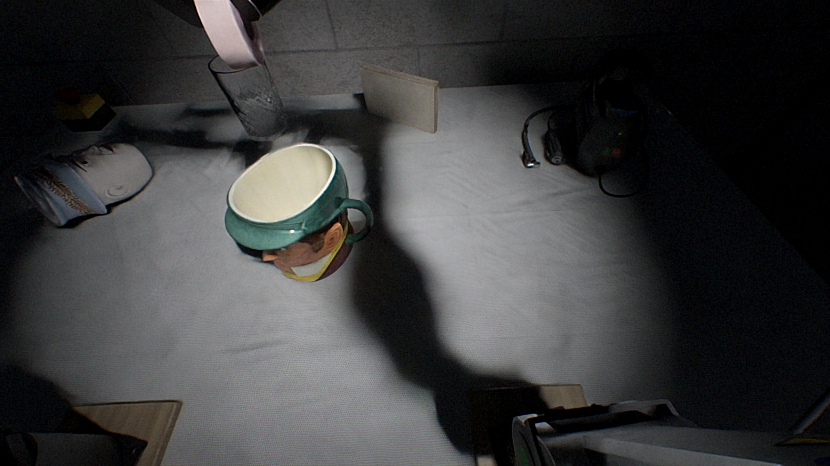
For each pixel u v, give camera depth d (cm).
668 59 77.5
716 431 13.4
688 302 41.5
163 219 54.2
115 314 43.8
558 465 16.5
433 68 78.8
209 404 36.5
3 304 45.5
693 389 35.4
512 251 47.4
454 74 80.1
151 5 67.2
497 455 31.2
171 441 34.4
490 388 35.3
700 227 48.7
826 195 82.9
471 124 67.1
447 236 49.6
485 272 45.5
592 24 71.0
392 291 44.2
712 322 39.8
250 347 40.3
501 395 34.7
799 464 7.7
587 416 21.6
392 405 35.7
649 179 55.3
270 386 37.4
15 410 36.9
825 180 83.0
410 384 36.9
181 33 71.7
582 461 16.6
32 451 25.9
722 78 81.6
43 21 69.5
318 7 67.8
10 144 96.7
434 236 49.7
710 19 70.4
